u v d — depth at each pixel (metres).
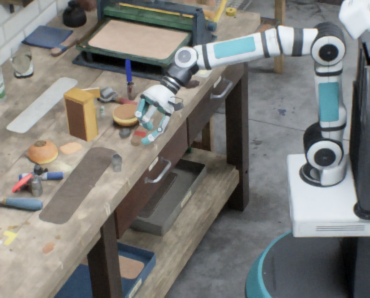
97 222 2.683
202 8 3.282
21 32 3.480
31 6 3.506
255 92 4.743
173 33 3.312
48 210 2.709
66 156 2.914
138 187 2.967
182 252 3.522
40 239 2.615
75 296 3.324
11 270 2.522
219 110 4.632
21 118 3.088
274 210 4.016
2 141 2.994
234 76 3.549
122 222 2.912
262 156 4.320
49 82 3.258
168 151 3.125
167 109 2.827
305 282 3.291
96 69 3.311
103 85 3.226
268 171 4.230
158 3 3.320
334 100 2.889
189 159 3.943
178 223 3.625
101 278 2.945
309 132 3.015
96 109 3.112
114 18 3.424
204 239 3.893
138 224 3.584
